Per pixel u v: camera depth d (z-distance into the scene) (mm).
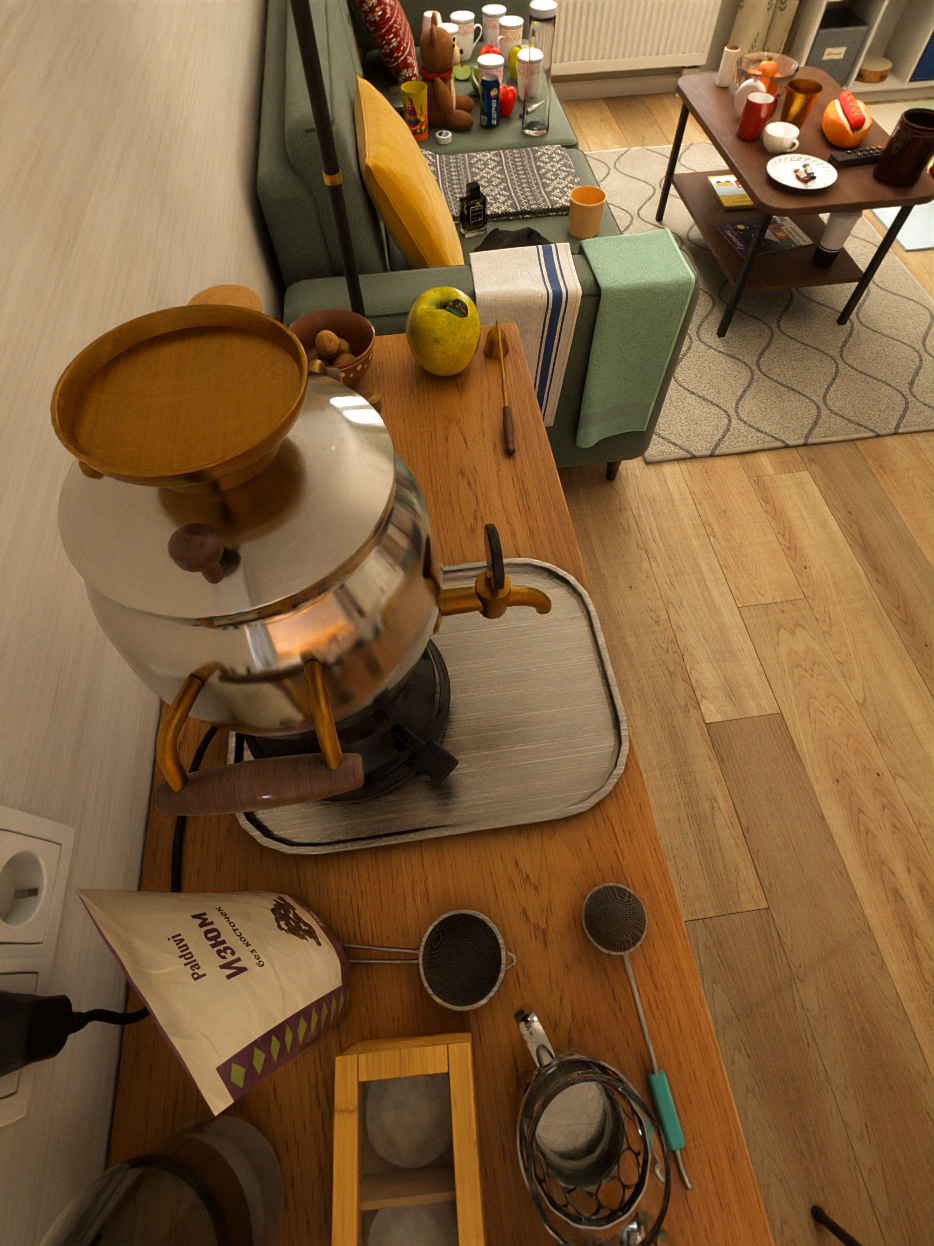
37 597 395
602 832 482
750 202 2192
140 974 277
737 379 1993
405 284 1225
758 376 1999
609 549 1671
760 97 1833
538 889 462
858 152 1789
